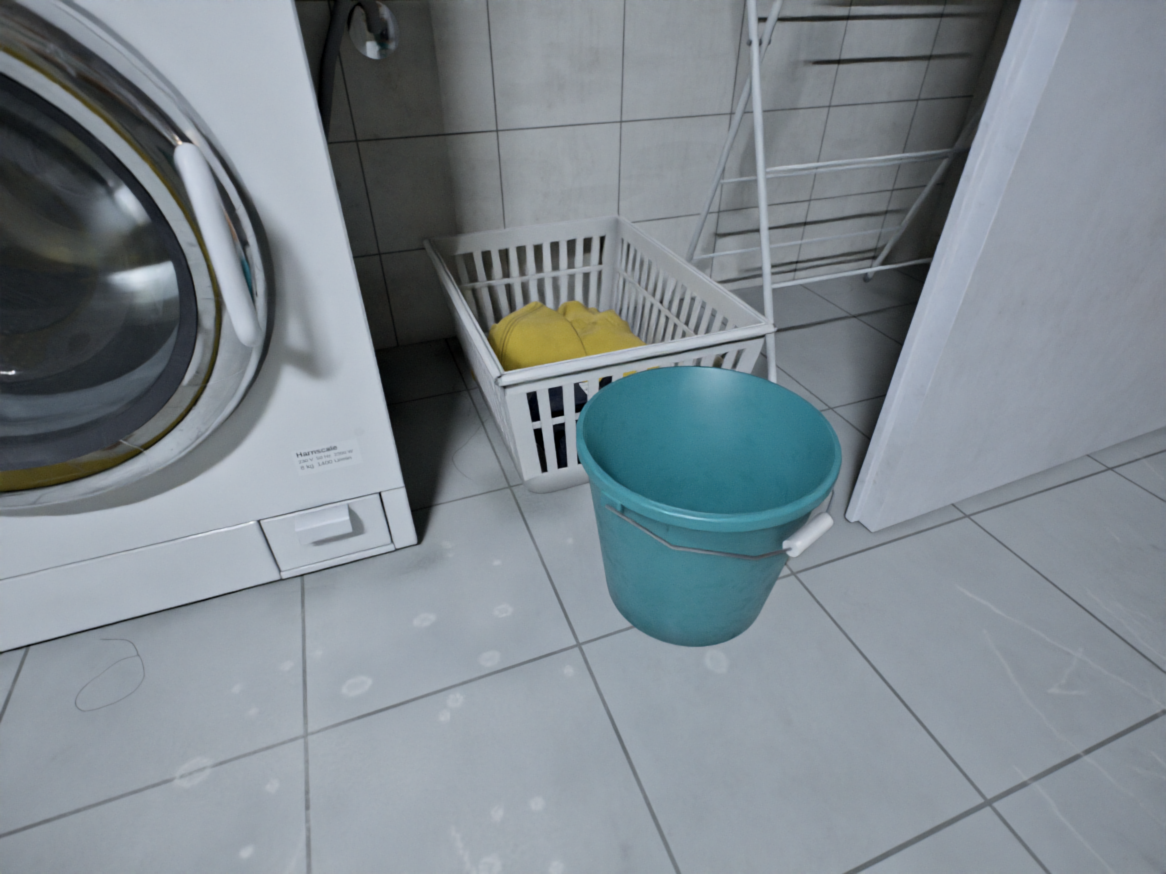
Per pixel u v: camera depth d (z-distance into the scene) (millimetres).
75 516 639
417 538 861
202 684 683
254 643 725
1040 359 781
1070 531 871
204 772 607
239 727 644
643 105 1216
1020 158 573
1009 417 832
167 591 732
